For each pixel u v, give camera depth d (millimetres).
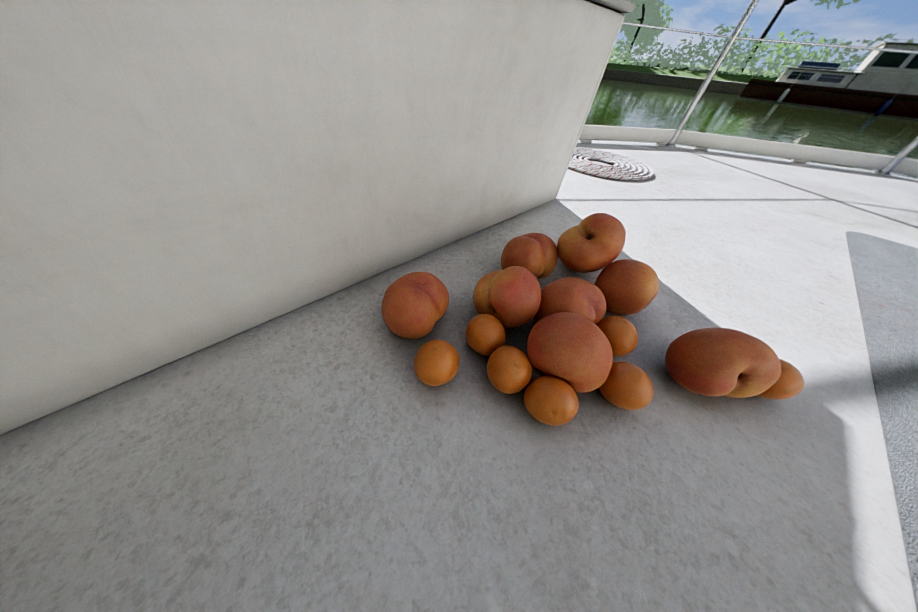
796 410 313
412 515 218
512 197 587
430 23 286
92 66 170
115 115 185
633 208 731
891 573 213
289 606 179
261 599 180
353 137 298
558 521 222
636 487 244
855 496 251
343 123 283
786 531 228
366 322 365
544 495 234
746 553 216
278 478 230
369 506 220
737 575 206
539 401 258
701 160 1202
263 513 212
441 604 184
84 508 207
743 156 1330
